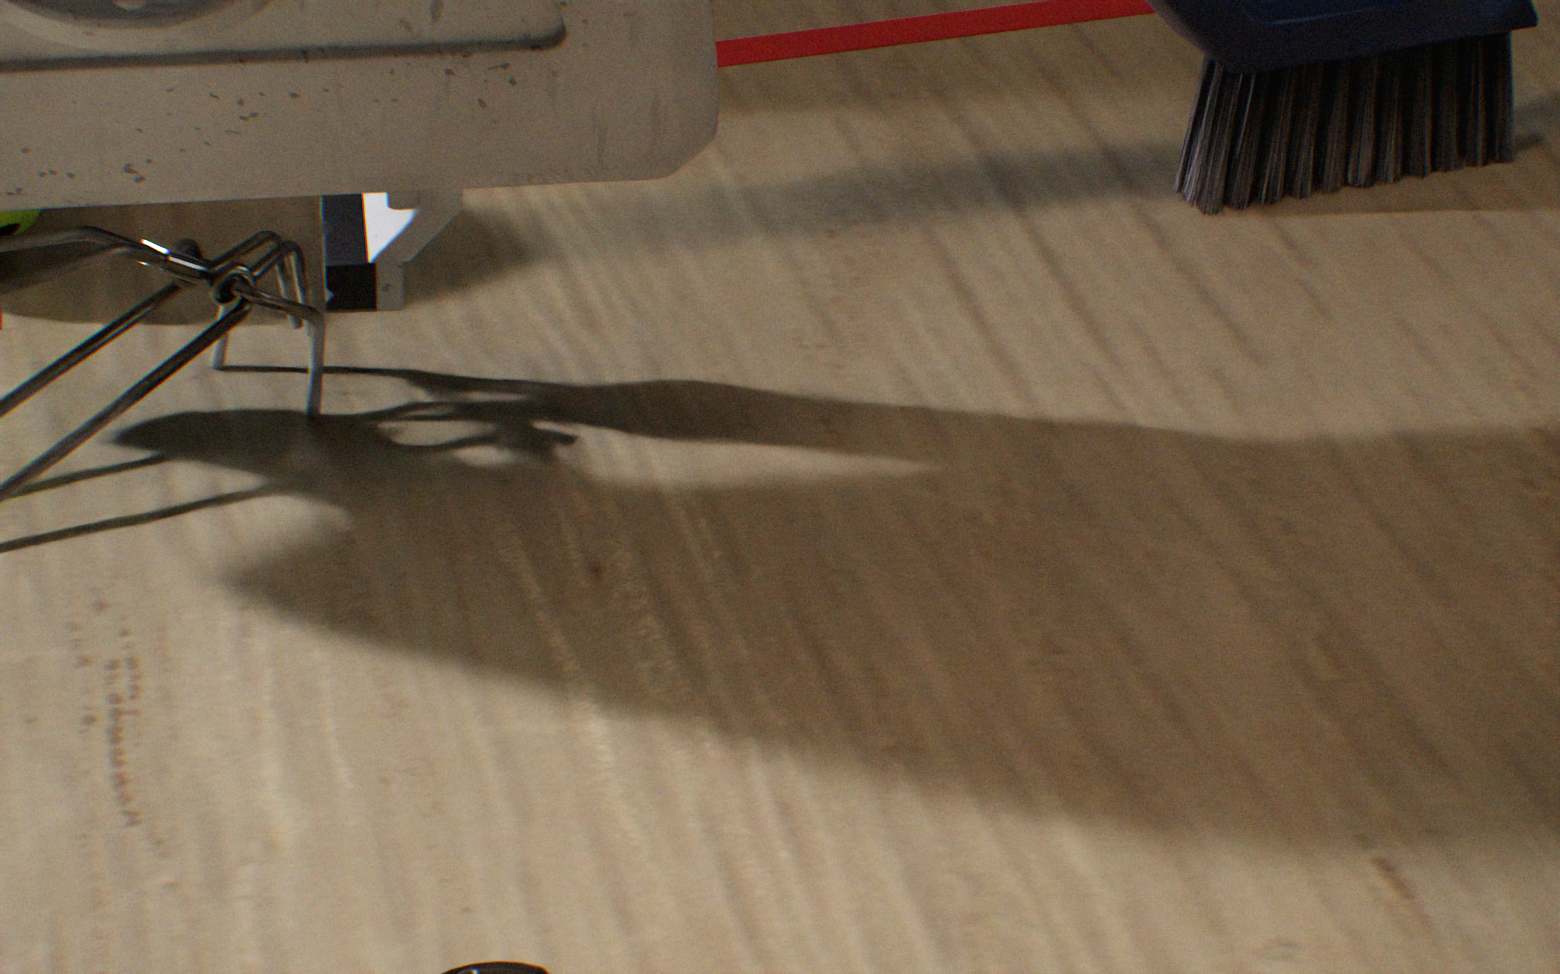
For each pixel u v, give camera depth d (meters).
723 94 0.916
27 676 0.685
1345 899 0.632
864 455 0.761
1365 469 0.760
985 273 0.834
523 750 0.667
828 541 0.731
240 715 0.675
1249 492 0.751
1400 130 0.872
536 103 0.709
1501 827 0.651
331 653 0.693
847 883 0.633
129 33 0.660
